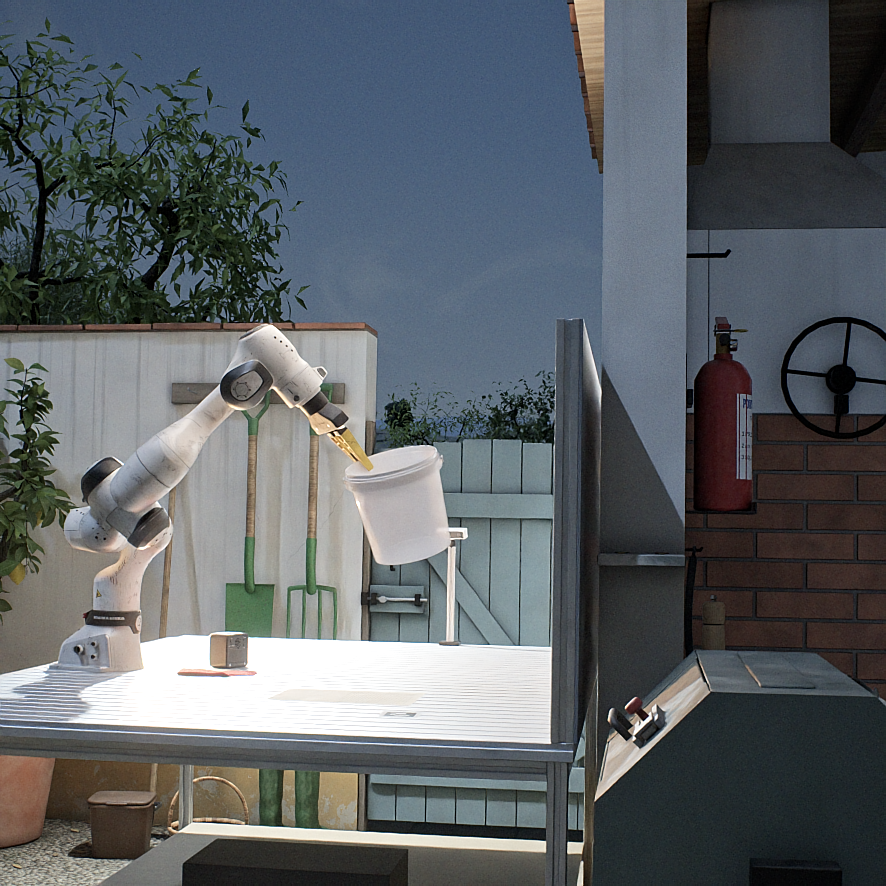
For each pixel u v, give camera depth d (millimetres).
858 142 4742
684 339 2428
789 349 3132
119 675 3102
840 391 3110
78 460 5317
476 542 5095
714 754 1598
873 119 4473
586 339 2421
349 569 5124
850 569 3130
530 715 2577
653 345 2436
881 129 4897
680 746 1605
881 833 1563
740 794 1591
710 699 1603
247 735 2317
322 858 2623
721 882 1588
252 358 2789
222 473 5223
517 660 3652
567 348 2284
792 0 3622
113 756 2355
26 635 5307
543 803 4998
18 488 4878
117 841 4632
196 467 5241
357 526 5130
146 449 2822
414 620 5113
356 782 5071
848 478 3143
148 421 5282
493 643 5039
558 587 2253
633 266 2450
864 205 3264
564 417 2278
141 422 5286
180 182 7377
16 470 4961
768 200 3326
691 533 3191
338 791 5079
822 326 3173
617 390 2441
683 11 2464
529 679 3193
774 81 3616
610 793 1614
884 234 3163
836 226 3186
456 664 3516
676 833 1599
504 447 5100
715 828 1593
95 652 3189
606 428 2440
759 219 3246
